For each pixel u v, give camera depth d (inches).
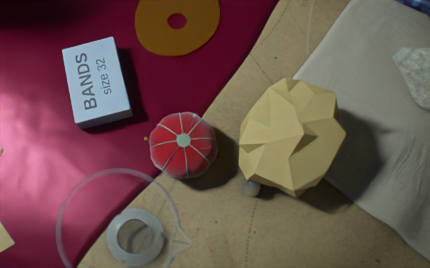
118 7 21.25
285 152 14.77
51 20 21.24
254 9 20.53
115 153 17.89
